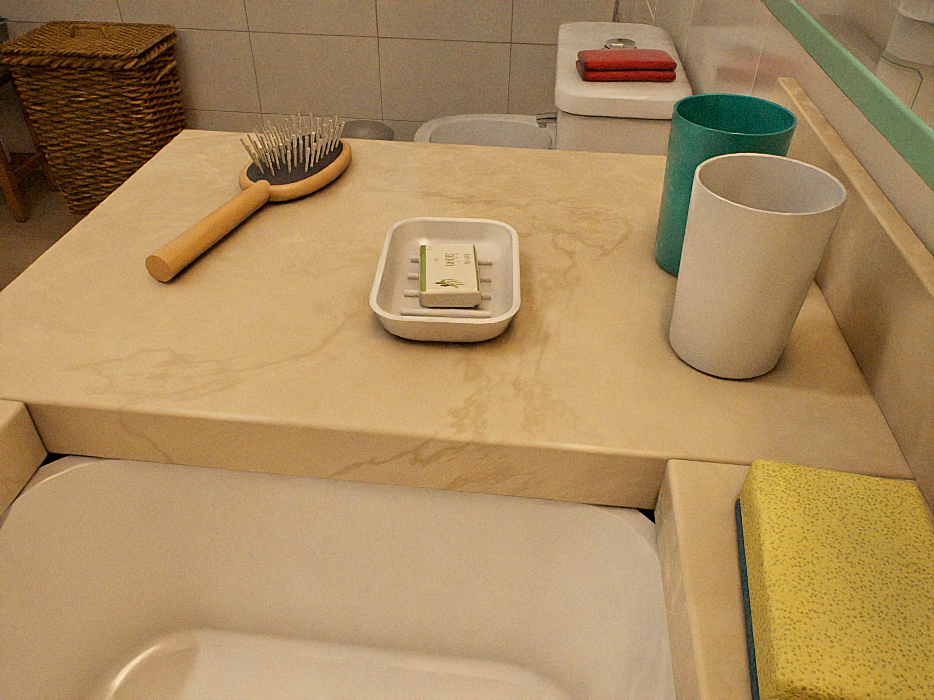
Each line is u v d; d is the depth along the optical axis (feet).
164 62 7.544
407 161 2.020
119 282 1.514
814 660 0.761
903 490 0.948
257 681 1.431
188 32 7.484
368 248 1.638
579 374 1.294
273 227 1.710
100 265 1.567
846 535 0.889
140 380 1.267
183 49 7.594
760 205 1.289
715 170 1.245
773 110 1.453
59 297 1.468
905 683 0.742
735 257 1.137
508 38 7.168
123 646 1.451
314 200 1.824
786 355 1.345
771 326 1.207
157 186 1.877
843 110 1.588
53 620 1.308
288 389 1.253
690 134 1.368
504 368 1.305
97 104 6.976
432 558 1.341
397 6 7.106
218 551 1.393
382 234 1.690
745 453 1.144
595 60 3.103
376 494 1.283
